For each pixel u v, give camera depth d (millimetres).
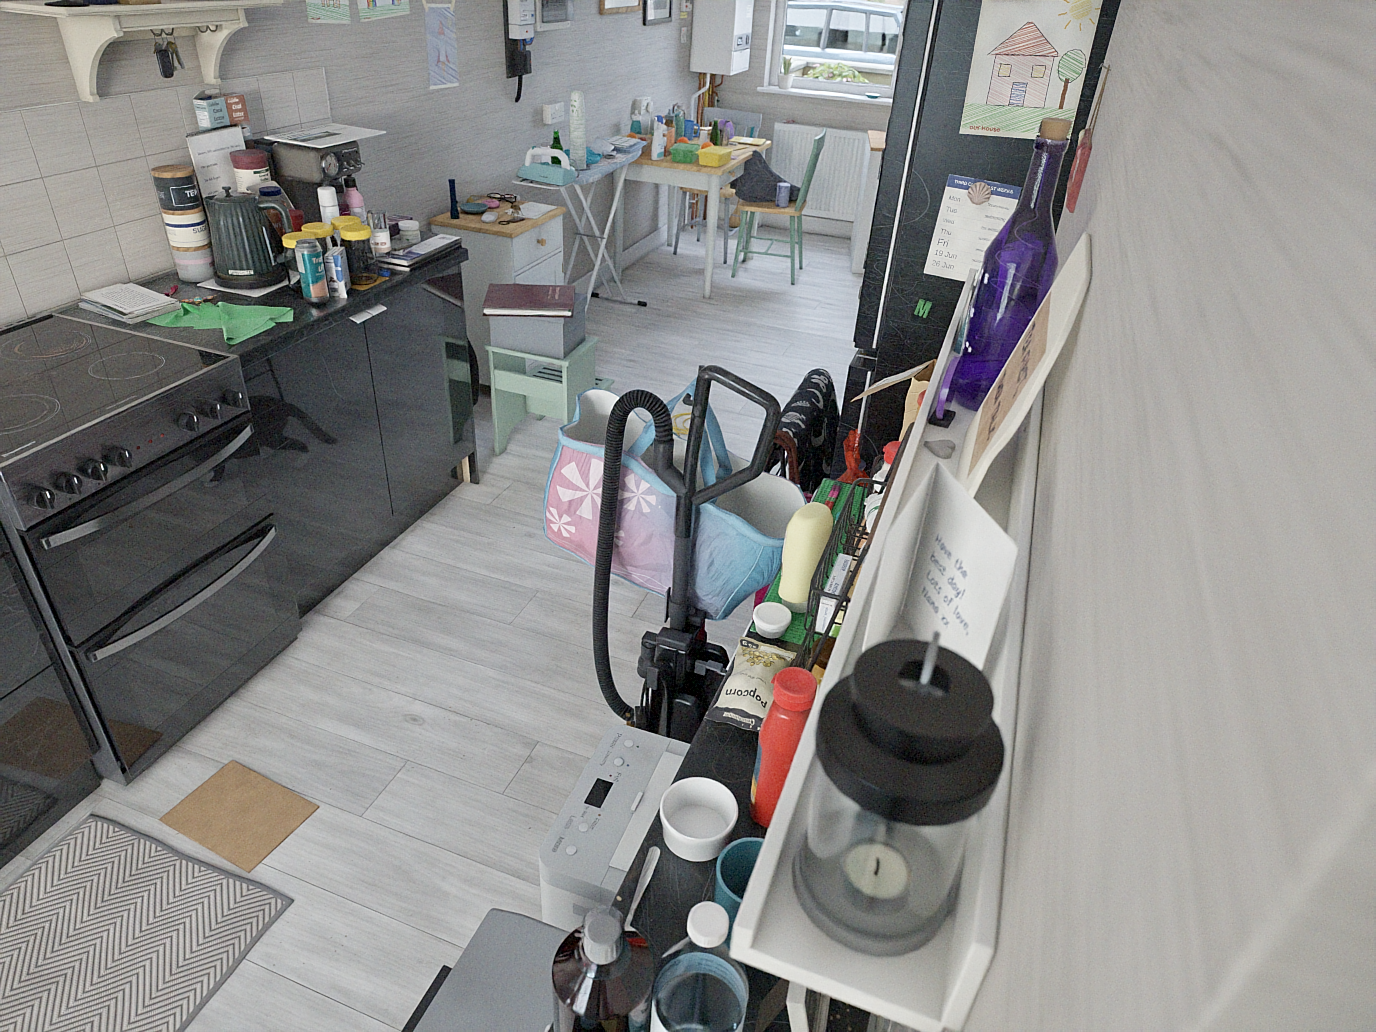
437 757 2312
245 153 2605
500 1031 1151
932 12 1723
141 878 1976
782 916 464
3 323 2213
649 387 4269
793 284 5646
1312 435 181
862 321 2074
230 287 2509
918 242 1941
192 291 2504
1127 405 401
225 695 2350
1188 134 421
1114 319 514
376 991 1800
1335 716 143
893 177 1894
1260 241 254
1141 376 385
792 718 993
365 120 3242
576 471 1735
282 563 2436
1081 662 359
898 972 442
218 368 2073
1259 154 280
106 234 2410
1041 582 543
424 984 1816
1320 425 178
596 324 4920
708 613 1876
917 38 1750
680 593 1764
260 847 2057
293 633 2549
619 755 1635
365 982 1814
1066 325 680
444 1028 1156
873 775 389
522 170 4058
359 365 2620
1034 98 1729
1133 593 300
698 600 1845
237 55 2671
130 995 1763
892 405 2151
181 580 2118
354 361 2595
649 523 1743
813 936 455
